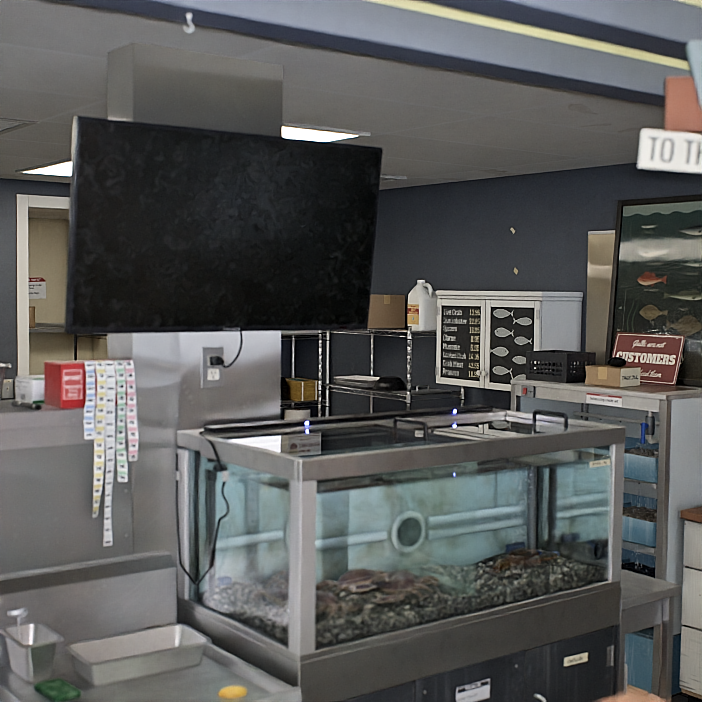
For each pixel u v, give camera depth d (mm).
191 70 2919
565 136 4451
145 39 2790
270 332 3116
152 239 2710
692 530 4567
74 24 2637
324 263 3017
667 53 2299
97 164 2595
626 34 2134
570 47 2576
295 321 2996
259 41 2800
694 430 4686
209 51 2925
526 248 5910
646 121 4035
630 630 3314
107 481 2802
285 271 2949
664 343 5105
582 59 2603
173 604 2904
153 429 2907
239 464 2685
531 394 5147
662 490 4572
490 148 4854
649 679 4696
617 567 3175
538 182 5827
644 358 5172
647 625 3363
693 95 1866
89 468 2802
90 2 1938
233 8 2019
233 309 2877
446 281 6436
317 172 2951
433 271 6526
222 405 3032
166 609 2892
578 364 5613
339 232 3027
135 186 2659
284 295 2960
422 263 6605
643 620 3350
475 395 6261
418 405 6669
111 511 2846
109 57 2928
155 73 2856
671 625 3395
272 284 2932
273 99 3081
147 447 2899
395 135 4480
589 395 4878
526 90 3442
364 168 3037
